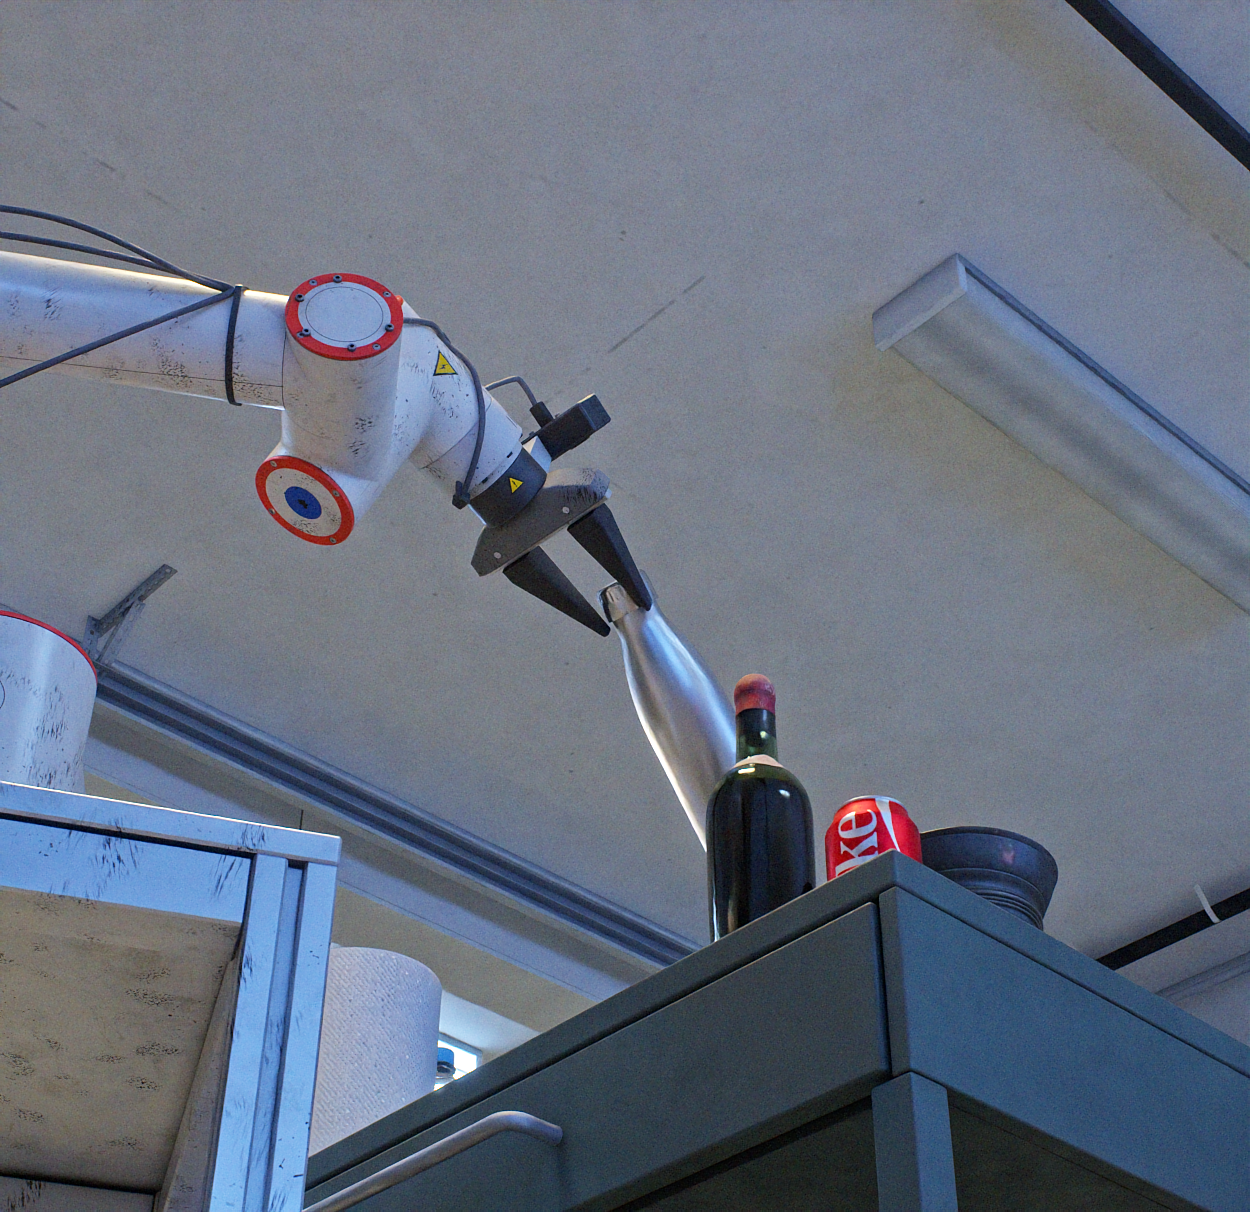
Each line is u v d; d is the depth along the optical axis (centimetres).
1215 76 353.0
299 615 467.4
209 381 142.5
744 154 366.9
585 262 386.5
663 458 426.7
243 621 469.3
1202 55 349.8
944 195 373.3
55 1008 110.5
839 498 435.3
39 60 353.5
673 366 406.7
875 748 503.8
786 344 401.8
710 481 431.8
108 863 96.2
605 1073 129.0
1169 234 379.6
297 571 455.6
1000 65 351.8
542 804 524.1
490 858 517.7
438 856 507.3
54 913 95.6
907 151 365.9
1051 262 385.1
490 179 371.8
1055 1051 120.7
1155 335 398.8
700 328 398.9
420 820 505.0
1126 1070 125.0
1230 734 497.5
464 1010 606.5
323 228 381.0
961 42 348.4
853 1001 115.3
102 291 141.1
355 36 349.0
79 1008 110.5
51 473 432.5
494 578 456.6
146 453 427.5
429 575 456.1
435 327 158.9
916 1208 106.1
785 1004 119.4
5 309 140.3
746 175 370.4
